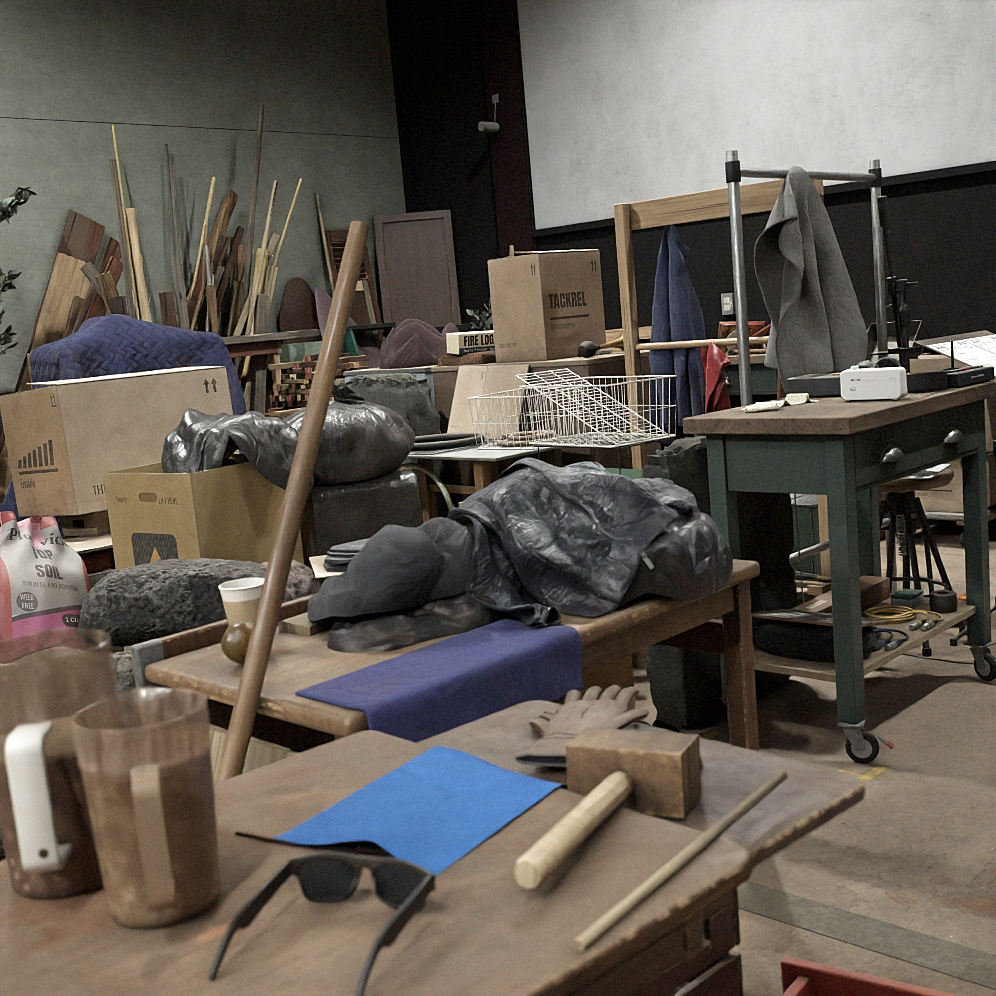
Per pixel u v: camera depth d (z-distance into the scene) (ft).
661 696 10.735
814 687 11.624
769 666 10.073
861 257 19.797
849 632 9.465
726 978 5.382
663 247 14.959
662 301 14.991
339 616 7.231
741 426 9.682
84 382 14.915
